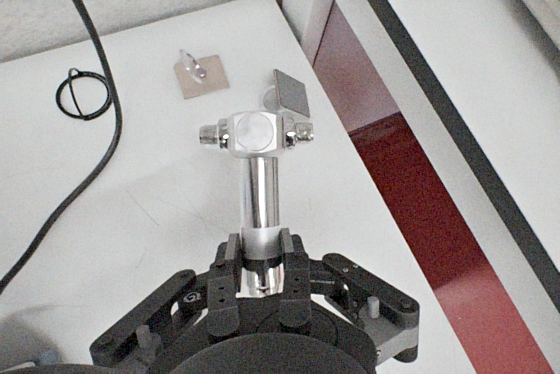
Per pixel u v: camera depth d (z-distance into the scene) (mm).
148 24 389
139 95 362
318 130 378
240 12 410
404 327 134
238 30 402
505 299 1127
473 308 1104
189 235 326
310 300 141
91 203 323
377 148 1229
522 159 223
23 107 342
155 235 322
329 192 358
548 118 236
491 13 258
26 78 351
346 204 357
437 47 241
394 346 132
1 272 297
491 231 247
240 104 374
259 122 197
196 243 325
